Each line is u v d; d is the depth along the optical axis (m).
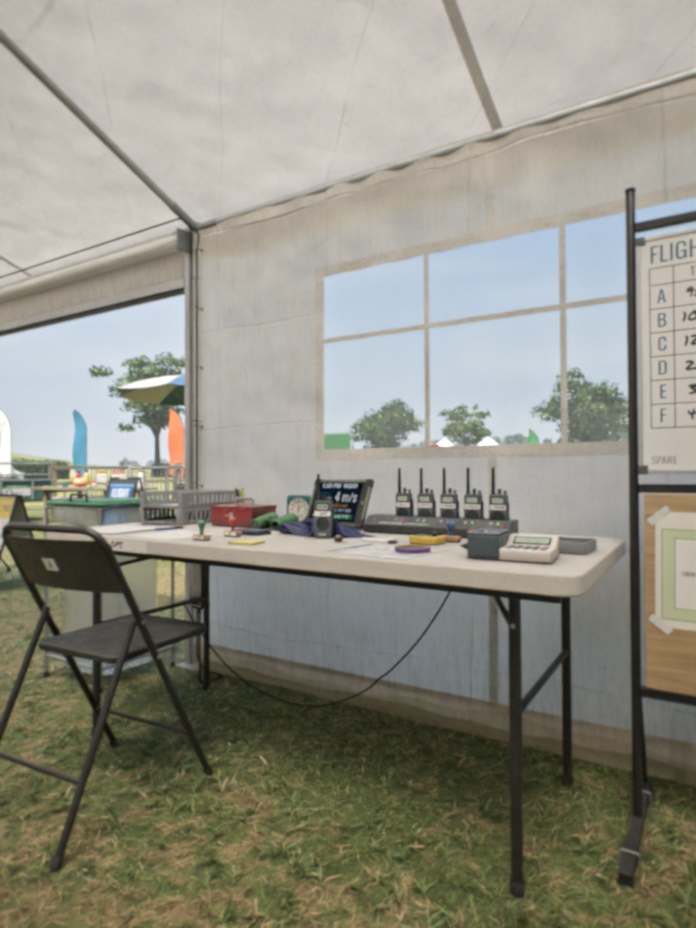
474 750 1.992
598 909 1.268
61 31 2.117
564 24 1.771
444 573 1.299
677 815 1.612
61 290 3.489
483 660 2.122
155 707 2.371
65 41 2.151
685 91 1.805
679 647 1.497
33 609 4.035
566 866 1.406
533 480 2.036
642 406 1.544
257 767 1.885
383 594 2.340
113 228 3.121
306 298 2.553
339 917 1.249
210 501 2.428
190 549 1.714
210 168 2.595
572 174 1.976
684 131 1.805
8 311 3.790
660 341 1.524
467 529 1.797
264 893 1.321
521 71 1.932
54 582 1.642
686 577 1.490
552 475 2.004
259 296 2.690
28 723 2.225
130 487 6.603
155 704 2.401
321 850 1.470
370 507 2.376
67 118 2.487
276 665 2.619
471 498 1.839
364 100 2.132
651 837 1.516
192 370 2.909
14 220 3.198
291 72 2.081
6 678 2.676
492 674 2.103
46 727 2.174
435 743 2.045
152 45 2.092
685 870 1.390
